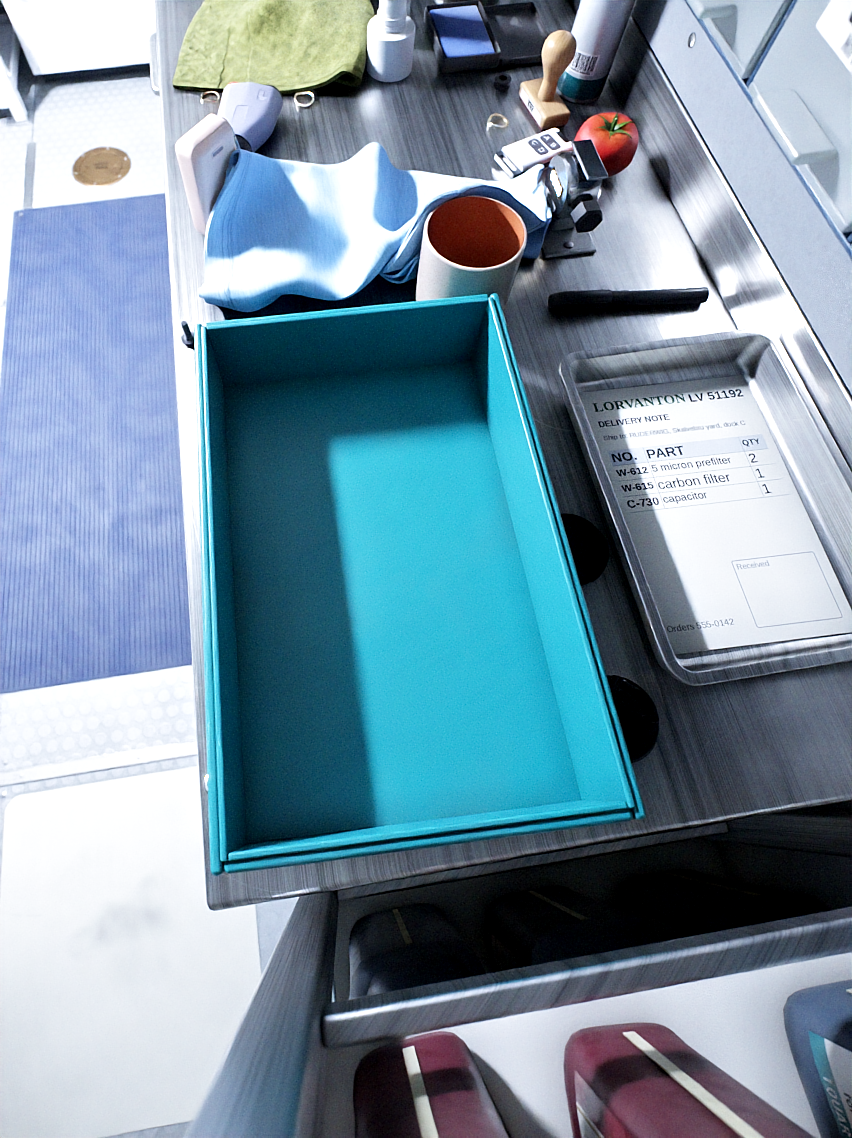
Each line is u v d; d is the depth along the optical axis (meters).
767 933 0.267
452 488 0.484
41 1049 1.067
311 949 0.336
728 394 0.516
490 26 0.704
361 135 0.657
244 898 0.380
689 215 0.588
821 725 0.416
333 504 0.480
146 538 1.444
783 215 0.482
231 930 1.134
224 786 0.337
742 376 0.523
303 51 0.692
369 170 0.579
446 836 0.327
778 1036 0.326
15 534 1.453
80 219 1.859
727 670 0.397
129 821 1.208
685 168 0.585
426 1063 0.290
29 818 1.212
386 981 0.466
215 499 0.415
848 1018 0.293
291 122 0.667
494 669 0.429
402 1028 0.253
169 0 0.759
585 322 0.554
